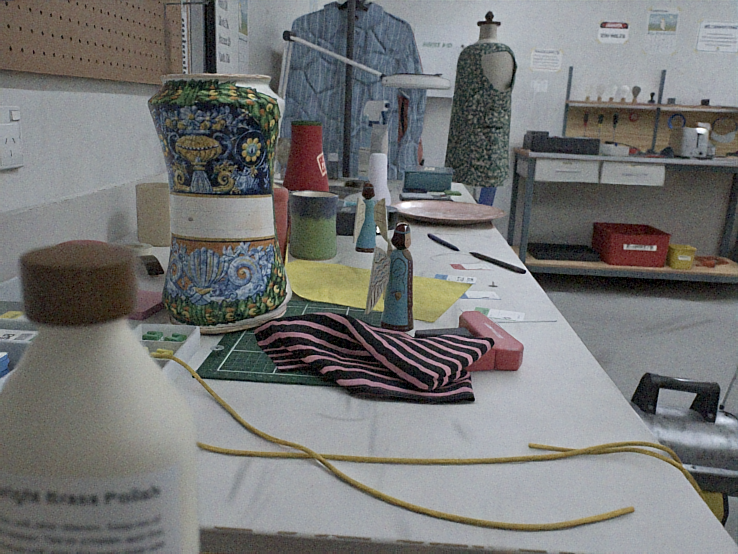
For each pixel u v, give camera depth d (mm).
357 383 547
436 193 1899
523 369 622
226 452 449
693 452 1758
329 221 1013
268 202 684
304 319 622
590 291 4381
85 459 179
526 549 366
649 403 1804
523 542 371
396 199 1739
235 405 523
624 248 4223
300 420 503
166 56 1284
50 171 924
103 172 1088
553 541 373
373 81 2280
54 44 875
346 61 1913
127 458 181
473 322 684
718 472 1748
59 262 174
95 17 985
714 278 4204
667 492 427
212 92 617
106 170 1099
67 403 179
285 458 448
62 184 958
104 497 182
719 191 4630
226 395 540
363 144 2076
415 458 449
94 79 1039
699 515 404
